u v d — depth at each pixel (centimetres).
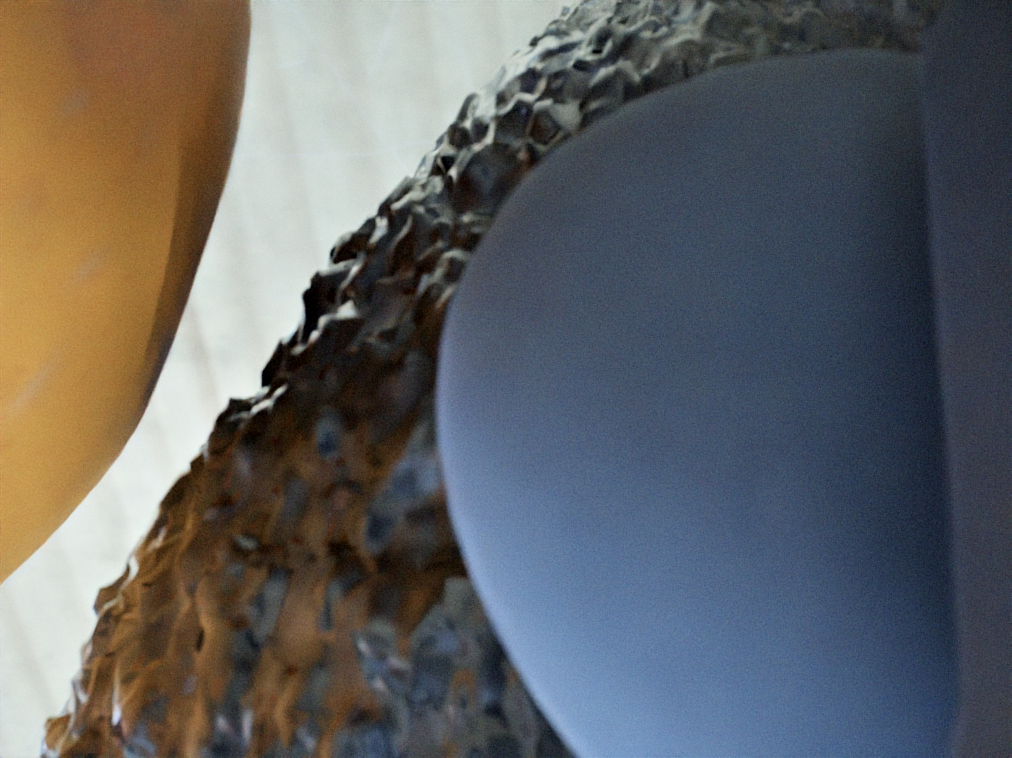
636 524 6.5
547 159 7.9
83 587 17.5
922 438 6.4
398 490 9.3
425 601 8.7
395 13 14.5
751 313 6.6
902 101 7.4
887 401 6.4
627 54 11.5
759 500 6.3
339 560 9.2
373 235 11.9
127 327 10.4
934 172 6.1
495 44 14.9
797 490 6.3
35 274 9.6
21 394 10.0
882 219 6.8
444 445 7.1
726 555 6.3
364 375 9.9
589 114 11.0
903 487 6.3
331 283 11.3
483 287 7.3
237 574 9.5
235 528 9.8
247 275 15.8
